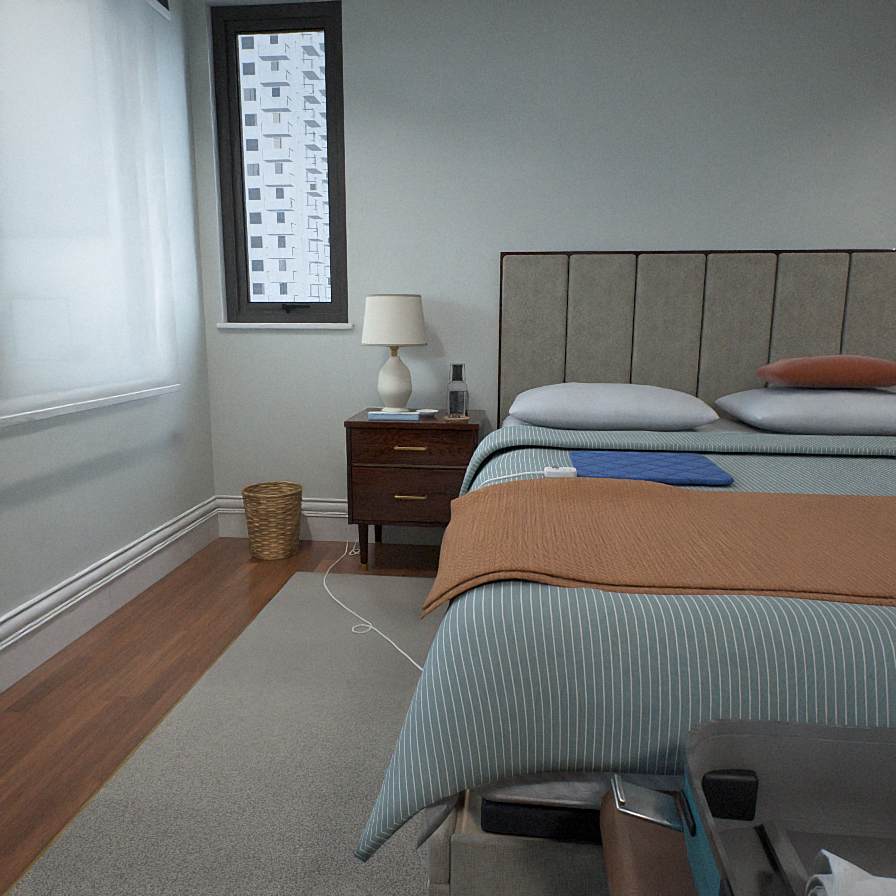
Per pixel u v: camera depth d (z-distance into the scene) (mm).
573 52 2598
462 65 2650
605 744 791
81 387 2045
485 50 2631
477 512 1232
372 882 1201
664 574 920
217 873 1219
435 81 2671
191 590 2491
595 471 1515
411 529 2998
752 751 691
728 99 2568
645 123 2615
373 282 2839
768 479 1521
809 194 2595
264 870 1226
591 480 1332
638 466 1569
